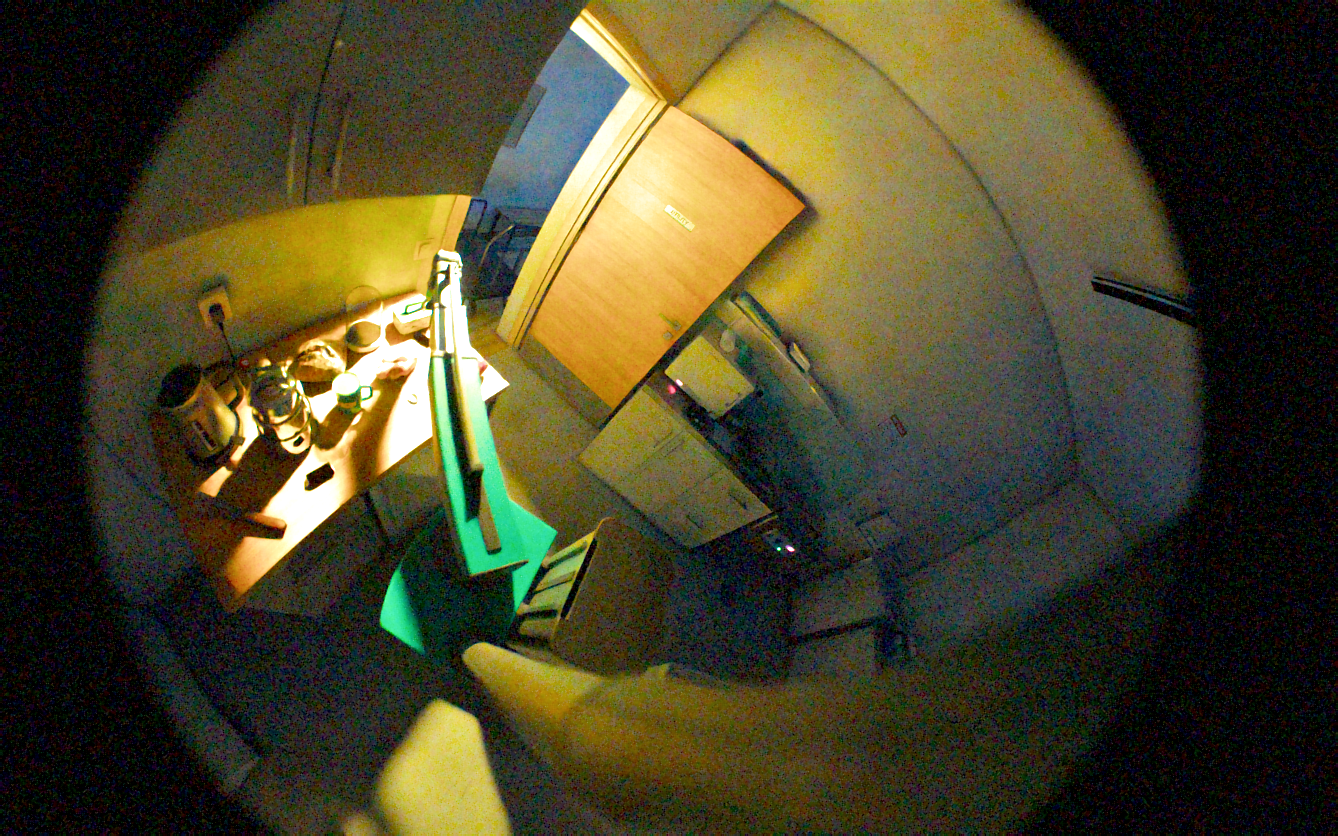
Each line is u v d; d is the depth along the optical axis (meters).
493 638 0.401
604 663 0.337
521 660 0.170
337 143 0.207
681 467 1.764
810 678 1.754
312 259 0.490
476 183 0.561
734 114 1.132
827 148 1.061
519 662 0.164
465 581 0.369
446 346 0.516
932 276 1.156
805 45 0.741
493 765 0.753
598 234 1.649
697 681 0.070
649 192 1.421
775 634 2.236
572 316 2.013
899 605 1.941
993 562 1.423
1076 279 0.464
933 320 1.266
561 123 2.355
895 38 0.407
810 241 1.378
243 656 0.353
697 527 1.986
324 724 0.445
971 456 1.481
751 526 1.883
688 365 1.627
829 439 1.916
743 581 2.254
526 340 2.267
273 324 0.477
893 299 1.330
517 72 0.357
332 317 0.694
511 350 2.369
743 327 1.789
